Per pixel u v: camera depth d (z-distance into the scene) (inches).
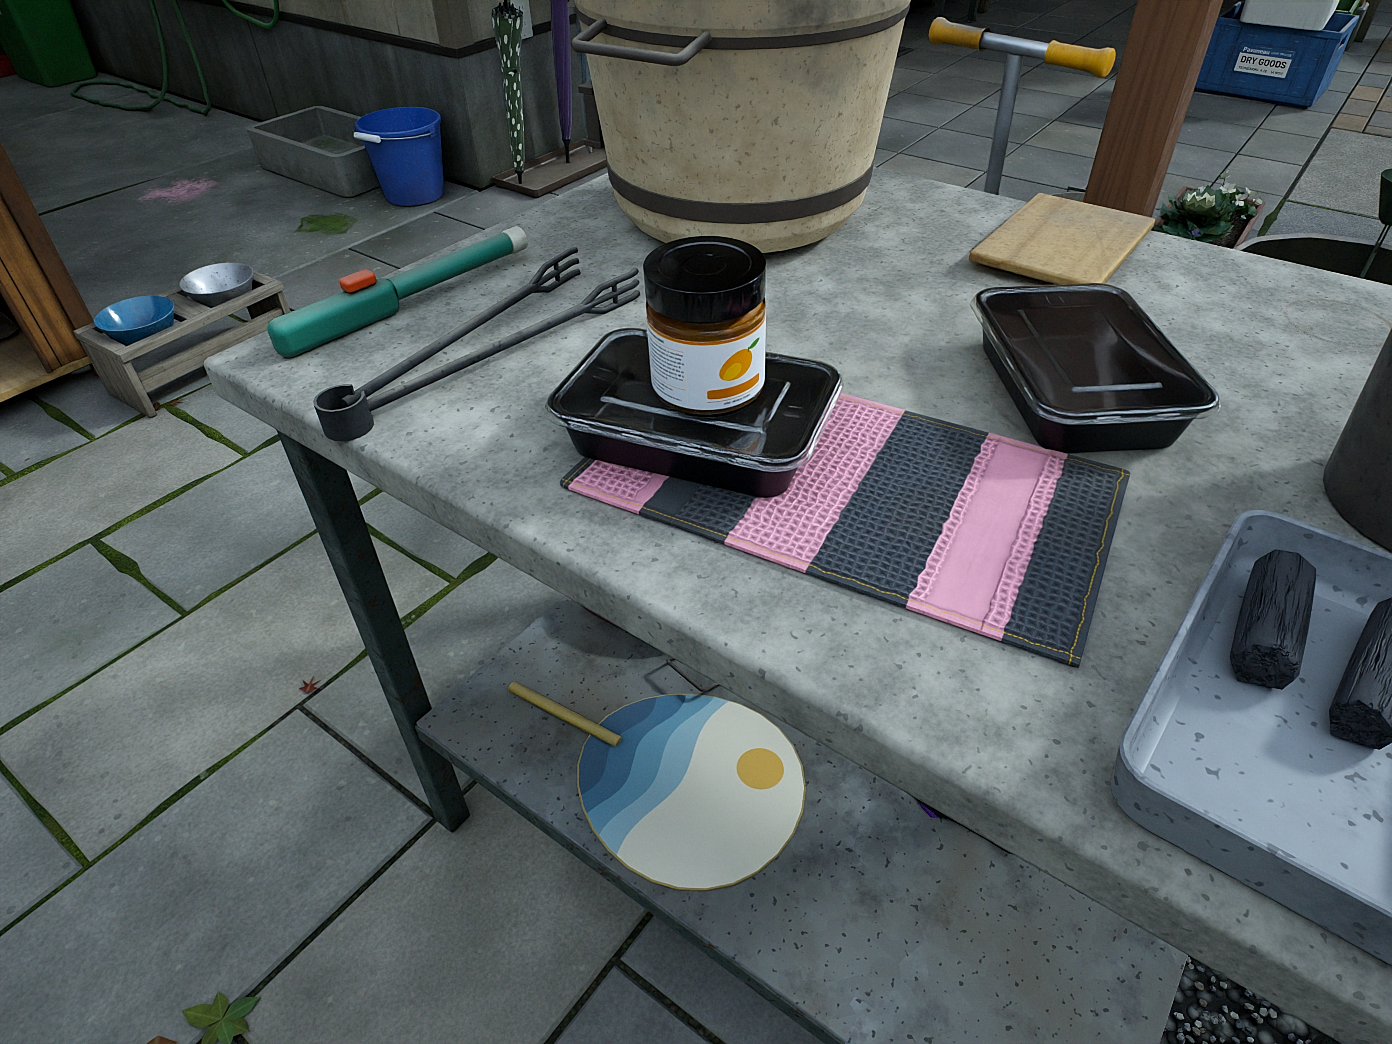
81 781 46.56
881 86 28.24
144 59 138.19
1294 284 29.17
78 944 40.19
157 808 45.31
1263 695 16.63
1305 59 121.82
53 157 117.65
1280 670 16.23
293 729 48.81
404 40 100.69
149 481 65.57
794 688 17.20
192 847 43.66
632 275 28.36
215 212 103.02
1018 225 31.26
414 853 43.26
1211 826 13.54
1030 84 135.75
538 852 43.21
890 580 19.02
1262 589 17.27
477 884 42.05
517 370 25.88
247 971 39.20
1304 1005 13.49
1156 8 54.15
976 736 16.23
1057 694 16.91
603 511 21.10
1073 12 169.88
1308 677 16.93
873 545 19.85
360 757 47.64
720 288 18.82
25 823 44.77
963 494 21.13
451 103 101.97
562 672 39.88
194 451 68.28
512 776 35.92
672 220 29.68
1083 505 20.77
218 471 66.45
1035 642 17.67
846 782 35.49
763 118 26.57
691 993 38.30
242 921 40.87
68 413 72.34
